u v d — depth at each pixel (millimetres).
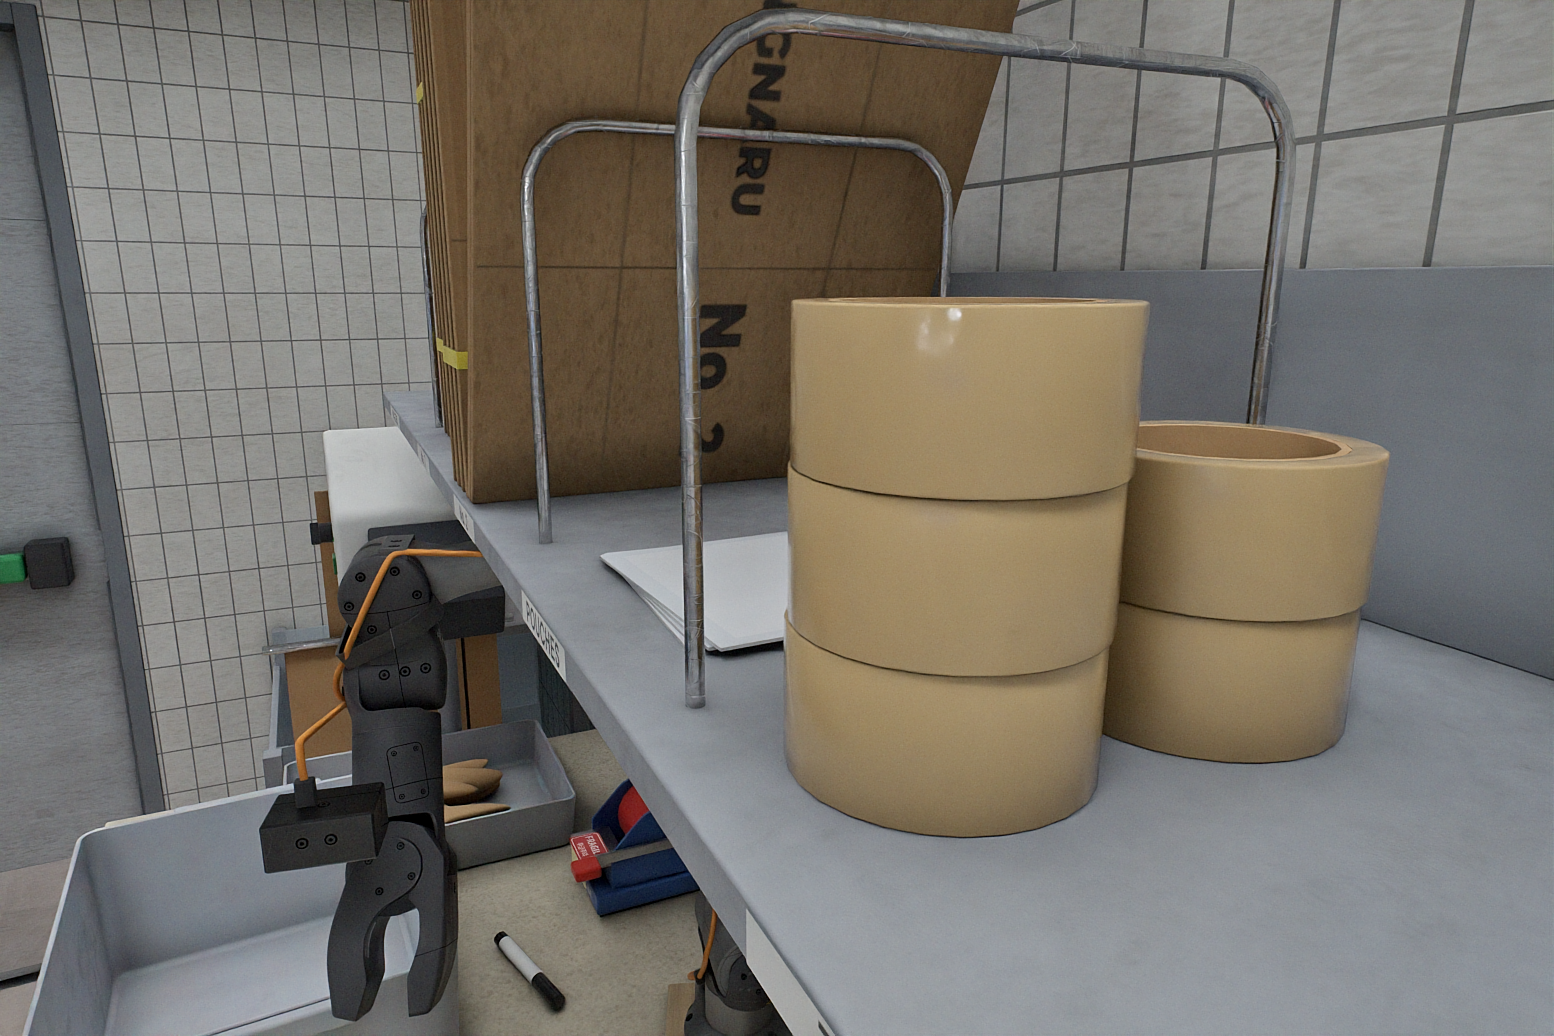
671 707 375
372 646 756
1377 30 453
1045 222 661
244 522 2332
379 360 2379
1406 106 445
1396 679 403
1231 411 528
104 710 2346
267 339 2273
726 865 275
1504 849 285
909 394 259
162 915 1064
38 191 2094
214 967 1068
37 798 2328
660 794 324
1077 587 277
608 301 646
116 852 1034
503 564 572
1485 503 419
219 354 2240
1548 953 242
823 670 296
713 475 773
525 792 1421
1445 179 433
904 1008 222
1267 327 457
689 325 341
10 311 2116
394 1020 818
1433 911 257
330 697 1708
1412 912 257
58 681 2295
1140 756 338
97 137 2071
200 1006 1012
